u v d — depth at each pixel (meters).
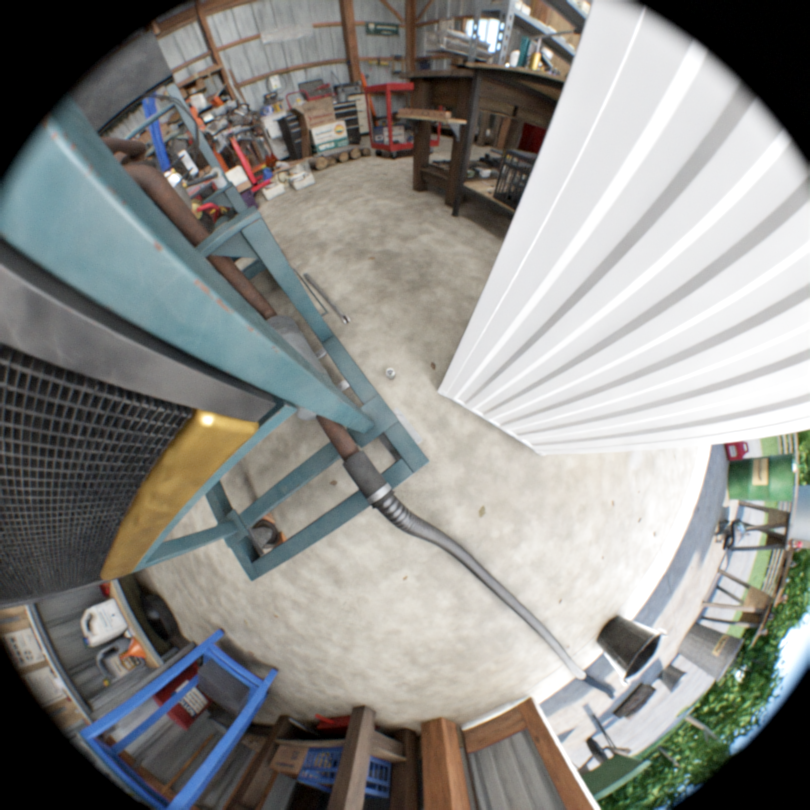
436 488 0.627
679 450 0.625
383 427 0.461
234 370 0.093
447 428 0.666
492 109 0.363
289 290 0.316
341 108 0.884
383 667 0.464
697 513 0.523
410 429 0.516
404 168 1.180
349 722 0.293
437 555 0.580
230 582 0.526
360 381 0.490
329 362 0.718
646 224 0.056
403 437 0.462
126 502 0.067
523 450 0.649
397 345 0.730
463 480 0.631
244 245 0.198
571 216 0.094
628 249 0.083
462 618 0.521
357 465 0.329
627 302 0.122
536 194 0.095
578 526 0.583
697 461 0.601
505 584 0.548
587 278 0.135
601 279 0.123
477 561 0.547
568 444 0.453
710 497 0.530
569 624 0.479
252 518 0.416
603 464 0.630
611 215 0.072
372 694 0.415
